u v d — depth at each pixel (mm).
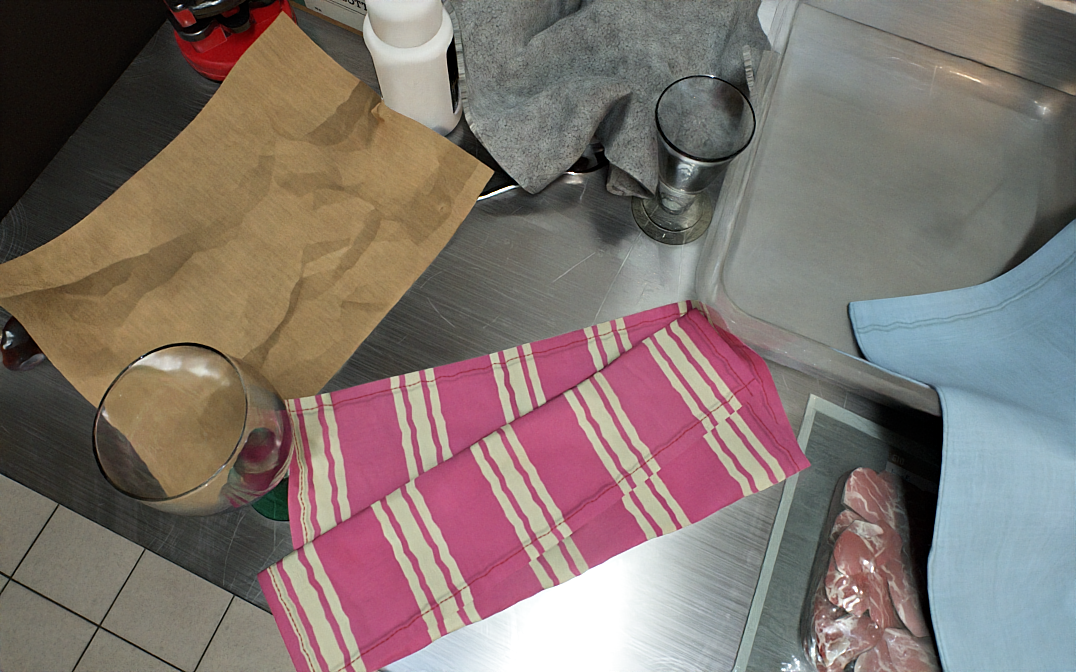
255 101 432
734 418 368
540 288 396
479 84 413
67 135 477
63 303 365
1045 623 322
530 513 344
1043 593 326
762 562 342
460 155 408
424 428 361
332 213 409
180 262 393
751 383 367
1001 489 301
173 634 1066
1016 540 306
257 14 433
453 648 322
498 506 345
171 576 1098
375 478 350
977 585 308
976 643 304
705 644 327
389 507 339
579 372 376
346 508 344
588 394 360
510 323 387
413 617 319
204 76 442
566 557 332
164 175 415
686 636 328
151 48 454
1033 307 378
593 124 384
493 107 411
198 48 424
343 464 351
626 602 333
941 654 300
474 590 325
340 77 441
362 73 453
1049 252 386
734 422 367
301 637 319
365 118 428
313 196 413
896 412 375
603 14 407
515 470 351
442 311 388
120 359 367
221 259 395
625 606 332
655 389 371
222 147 424
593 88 374
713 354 372
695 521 343
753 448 359
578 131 384
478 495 346
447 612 320
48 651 1051
